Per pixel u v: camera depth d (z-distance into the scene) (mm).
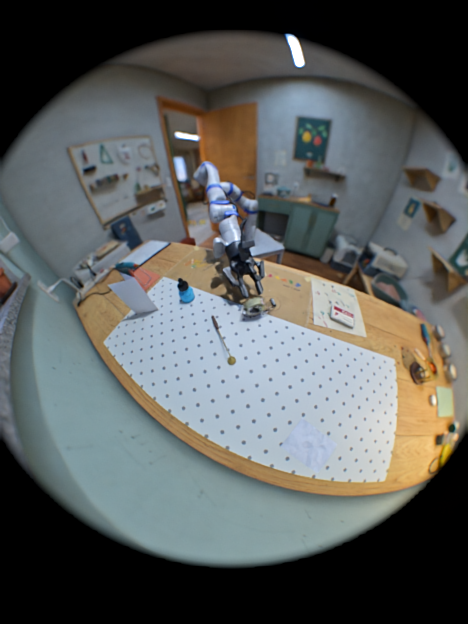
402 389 178
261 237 1067
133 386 261
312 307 393
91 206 655
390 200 873
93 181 558
